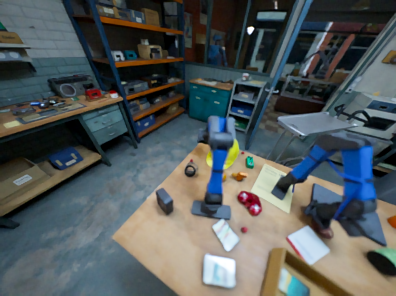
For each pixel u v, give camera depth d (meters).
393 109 1.566
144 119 2.255
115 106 1.601
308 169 0.586
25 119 1.031
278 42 4.758
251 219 0.620
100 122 1.514
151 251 0.500
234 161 0.923
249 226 0.596
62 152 1.511
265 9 4.454
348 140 0.426
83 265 1.025
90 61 1.600
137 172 1.766
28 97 1.324
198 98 2.700
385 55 1.637
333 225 0.627
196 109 2.885
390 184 1.645
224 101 2.467
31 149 1.476
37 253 1.060
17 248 1.074
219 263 0.463
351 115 1.307
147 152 2.088
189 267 0.473
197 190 0.721
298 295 0.426
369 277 0.488
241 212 0.643
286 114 3.764
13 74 1.200
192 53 3.415
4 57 1.008
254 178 0.816
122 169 1.786
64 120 1.208
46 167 1.487
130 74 2.039
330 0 3.665
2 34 0.947
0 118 1.039
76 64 1.549
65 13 1.339
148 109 2.252
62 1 1.293
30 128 1.042
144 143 2.259
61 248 1.095
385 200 1.675
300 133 1.089
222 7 3.879
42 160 1.590
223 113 2.622
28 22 1.172
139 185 1.613
